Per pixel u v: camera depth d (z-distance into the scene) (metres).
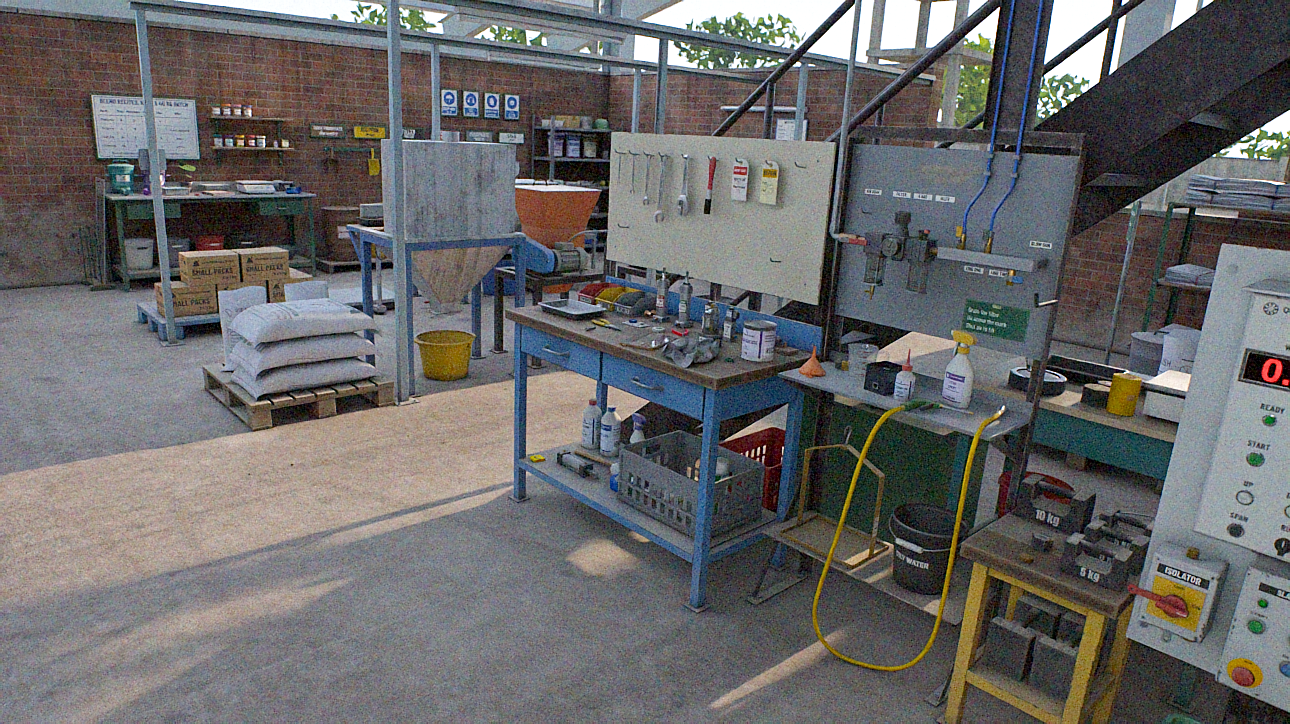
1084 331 7.179
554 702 2.331
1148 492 4.042
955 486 2.883
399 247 4.541
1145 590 1.771
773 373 2.755
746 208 3.040
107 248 7.351
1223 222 6.269
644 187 3.428
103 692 2.251
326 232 8.807
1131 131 2.155
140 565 2.907
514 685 2.394
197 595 2.746
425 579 2.932
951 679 2.285
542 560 3.109
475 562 3.067
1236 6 1.941
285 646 2.508
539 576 2.995
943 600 2.324
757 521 3.079
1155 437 2.352
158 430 4.165
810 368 2.682
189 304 5.974
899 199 2.593
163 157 5.466
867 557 2.680
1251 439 1.513
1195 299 6.504
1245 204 5.720
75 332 5.920
